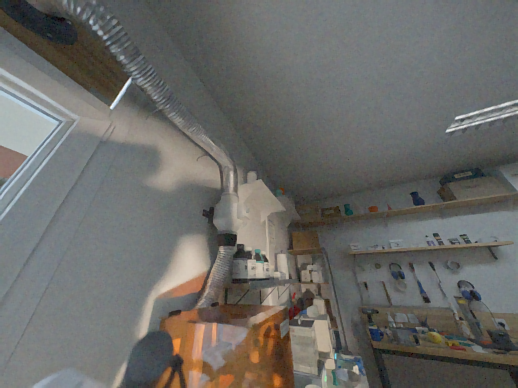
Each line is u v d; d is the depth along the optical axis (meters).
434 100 1.287
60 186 0.393
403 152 1.824
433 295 1.833
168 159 0.733
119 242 0.495
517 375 1.347
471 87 1.201
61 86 0.434
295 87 1.184
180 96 0.903
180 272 0.665
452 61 1.053
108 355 0.420
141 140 0.633
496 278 1.712
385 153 1.835
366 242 2.332
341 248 2.433
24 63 0.382
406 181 2.386
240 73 1.098
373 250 2.094
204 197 0.904
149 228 0.588
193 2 0.814
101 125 0.500
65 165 0.408
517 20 0.887
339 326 1.628
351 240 2.422
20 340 0.314
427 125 1.500
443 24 0.897
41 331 0.337
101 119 0.507
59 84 0.431
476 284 1.752
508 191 1.819
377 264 2.121
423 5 0.833
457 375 1.567
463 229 1.971
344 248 2.417
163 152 0.716
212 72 1.091
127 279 0.493
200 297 0.677
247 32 0.916
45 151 0.399
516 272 1.675
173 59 0.916
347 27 0.903
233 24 0.886
